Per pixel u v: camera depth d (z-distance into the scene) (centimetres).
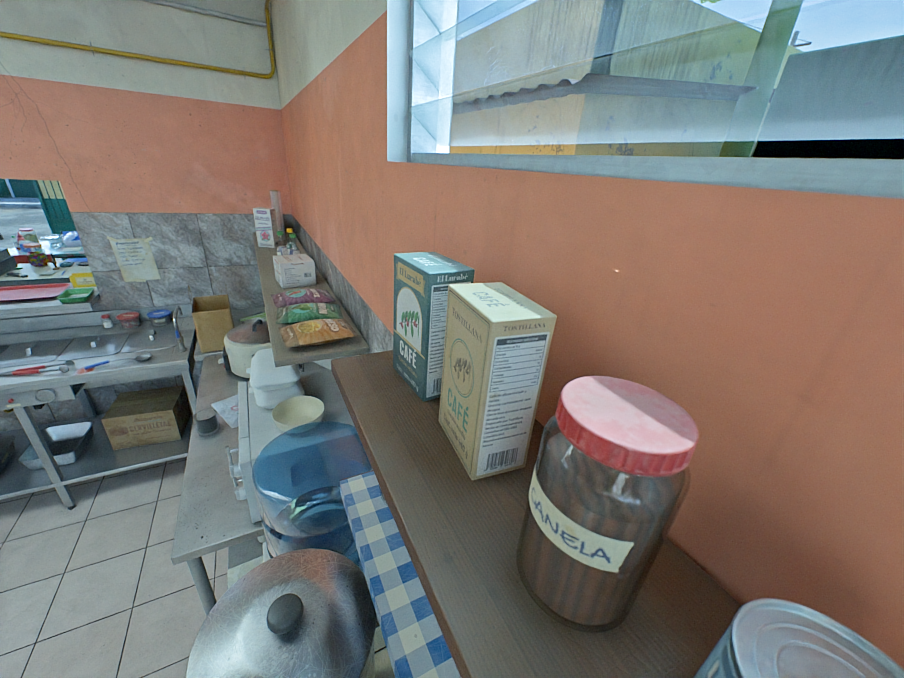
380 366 53.1
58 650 156.0
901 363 18.5
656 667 22.5
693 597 26.5
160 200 229.6
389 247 85.7
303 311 122.2
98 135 205.9
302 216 215.9
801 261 21.4
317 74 128.2
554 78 212.0
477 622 24.0
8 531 200.9
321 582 53.5
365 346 112.8
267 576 54.3
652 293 29.8
